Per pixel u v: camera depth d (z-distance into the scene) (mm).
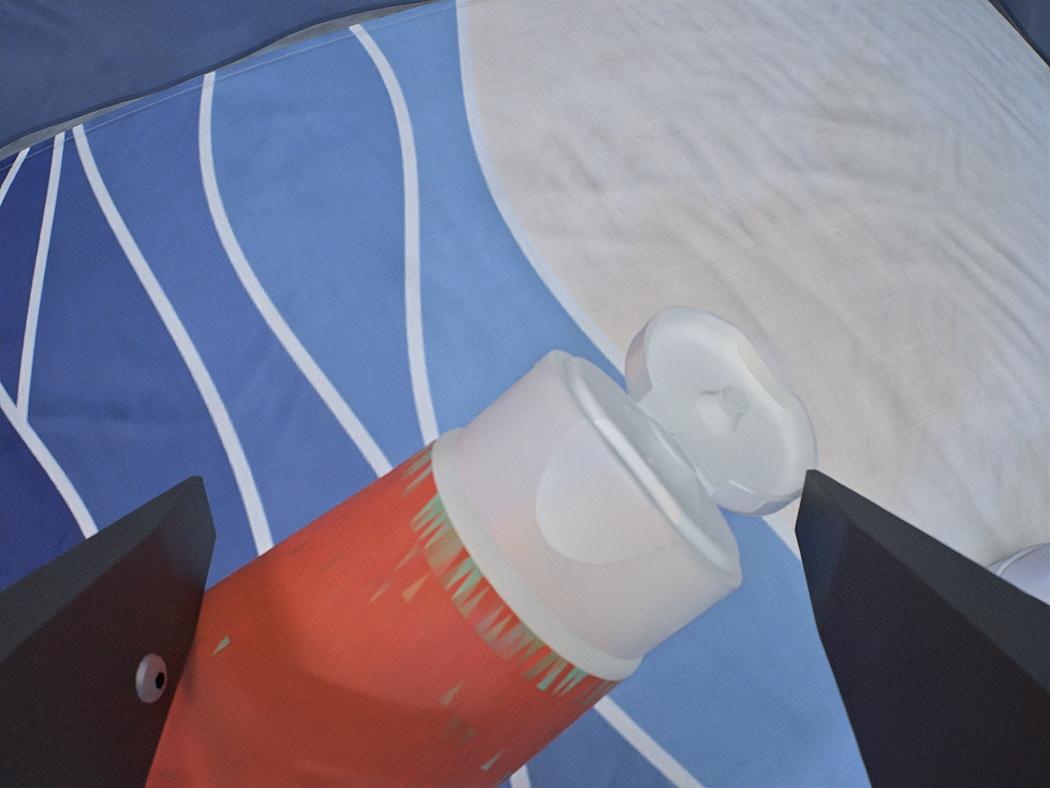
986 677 63
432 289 358
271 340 348
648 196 380
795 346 345
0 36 343
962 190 385
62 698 69
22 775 61
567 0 442
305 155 392
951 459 322
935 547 81
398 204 378
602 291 357
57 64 374
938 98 415
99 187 388
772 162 390
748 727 278
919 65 426
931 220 376
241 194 383
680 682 286
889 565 81
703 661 290
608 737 278
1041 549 256
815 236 370
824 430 329
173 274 363
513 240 369
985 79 425
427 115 402
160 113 409
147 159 395
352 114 404
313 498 317
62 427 330
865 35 436
